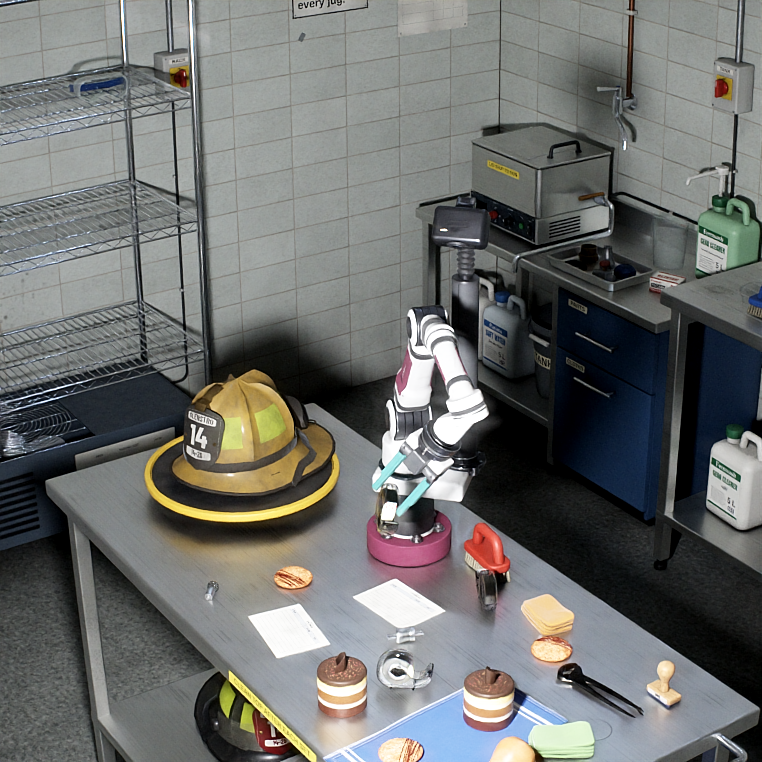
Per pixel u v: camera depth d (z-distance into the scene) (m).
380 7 5.493
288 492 3.400
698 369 4.918
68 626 4.591
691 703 2.789
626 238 5.369
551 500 5.241
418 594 3.125
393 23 5.547
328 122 5.547
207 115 5.272
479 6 5.724
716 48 4.914
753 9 4.731
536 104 5.749
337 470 3.478
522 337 5.560
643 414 4.892
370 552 3.262
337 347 5.916
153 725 3.766
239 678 2.887
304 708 2.796
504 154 5.295
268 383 3.483
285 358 5.803
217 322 5.586
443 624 3.033
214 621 3.046
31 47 4.835
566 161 5.213
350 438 3.727
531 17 5.644
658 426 4.905
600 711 2.776
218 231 5.457
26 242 5.067
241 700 3.598
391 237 5.876
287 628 3.021
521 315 5.545
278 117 5.427
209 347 4.973
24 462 4.776
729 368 5.000
